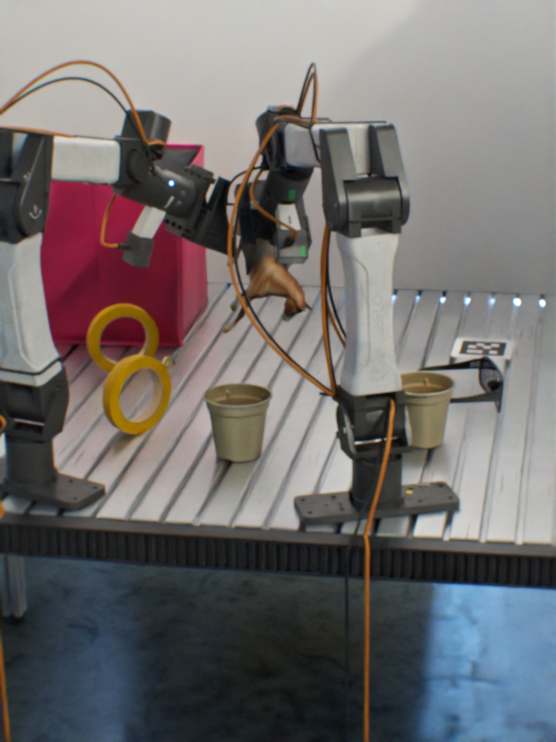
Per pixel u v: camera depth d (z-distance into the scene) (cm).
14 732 289.5
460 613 331.7
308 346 269.1
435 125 290.3
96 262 266.9
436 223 295.3
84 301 269.1
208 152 298.7
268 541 199.1
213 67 294.0
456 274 297.3
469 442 227.8
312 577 348.5
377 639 321.8
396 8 285.5
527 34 283.0
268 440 229.6
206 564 202.0
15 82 301.0
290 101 293.4
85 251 266.3
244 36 291.5
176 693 302.7
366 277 199.3
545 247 293.1
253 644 320.5
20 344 207.0
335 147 197.8
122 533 202.2
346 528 201.2
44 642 321.8
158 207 231.6
